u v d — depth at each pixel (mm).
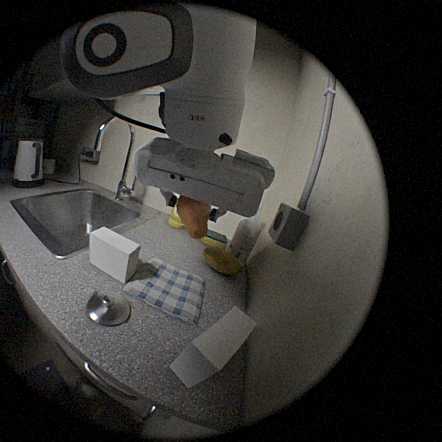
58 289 204
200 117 122
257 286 315
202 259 432
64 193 582
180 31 58
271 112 441
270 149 486
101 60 68
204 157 195
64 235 596
